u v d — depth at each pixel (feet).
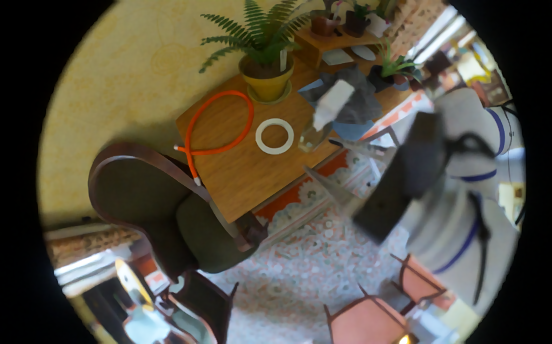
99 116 0.378
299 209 3.654
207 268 2.223
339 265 3.588
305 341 3.412
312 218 3.645
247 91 1.234
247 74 0.892
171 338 3.247
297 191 3.671
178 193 2.113
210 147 1.212
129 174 0.976
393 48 1.130
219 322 1.696
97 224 0.811
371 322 1.635
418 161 0.178
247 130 1.176
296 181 3.680
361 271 3.573
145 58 0.418
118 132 0.700
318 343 3.192
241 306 3.516
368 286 3.542
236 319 3.480
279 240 3.621
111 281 2.409
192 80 0.992
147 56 0.418
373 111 1.225
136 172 1.039
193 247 2.232
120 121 0.646
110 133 0.607
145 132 1.044
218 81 1.240
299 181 3.680
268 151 1.171
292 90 1.235
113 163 0.717
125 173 0.918
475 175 0.174
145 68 0.494
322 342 3.397
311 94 1.217
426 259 0.206
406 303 3.442
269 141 1.214
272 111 1.225
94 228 0.663
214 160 1.208
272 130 1.218
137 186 1.203
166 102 0.982
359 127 1.214
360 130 1.213
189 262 2.172
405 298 3.466
